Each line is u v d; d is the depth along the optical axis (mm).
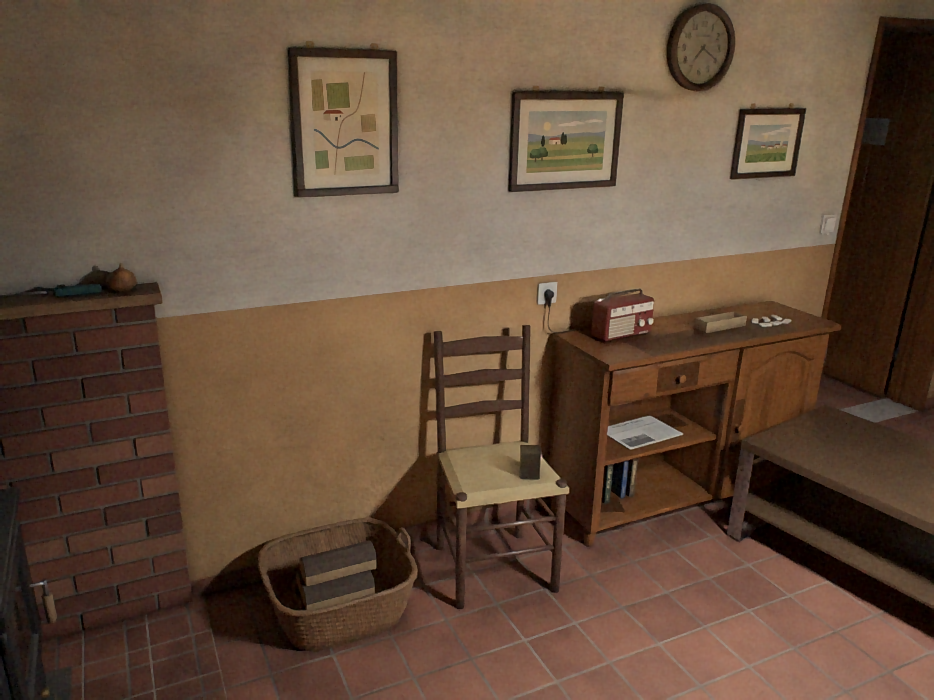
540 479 2627
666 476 3344
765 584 2818
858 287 4505
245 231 2358
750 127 3093
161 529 2521
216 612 2619
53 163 2077
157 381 2357
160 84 2127
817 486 3182
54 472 2320
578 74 2686
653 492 3214
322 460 2739
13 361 2171
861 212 4423
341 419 2718
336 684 2323
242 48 2188
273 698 2268
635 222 3007
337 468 2777
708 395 3152
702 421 3206
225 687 2305
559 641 2515
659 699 2291
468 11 2441
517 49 2555
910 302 4270
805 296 3584
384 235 2563
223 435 2543
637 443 3040
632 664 2424
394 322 2685
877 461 2812
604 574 2855
